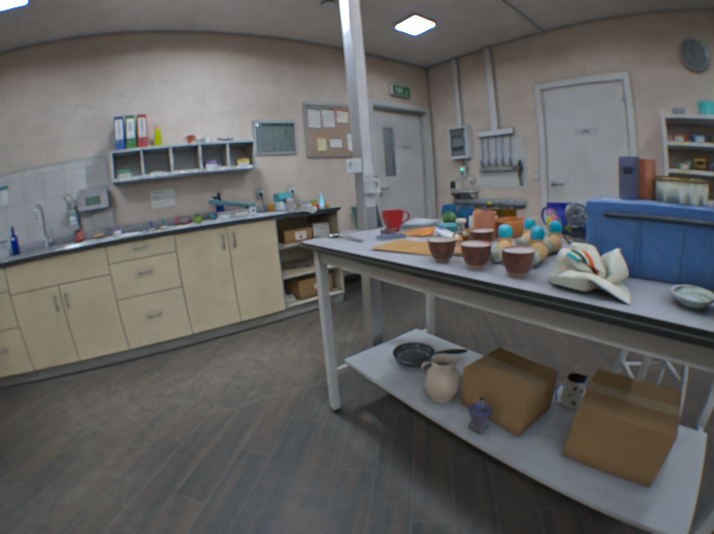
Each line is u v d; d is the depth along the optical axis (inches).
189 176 104.37
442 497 37.29
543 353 70.08
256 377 73.32
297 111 123.37
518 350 73.62
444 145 162.37
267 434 53.63
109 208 90.22
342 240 51.58
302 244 53.16
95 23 69.17
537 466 29.45
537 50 107.54
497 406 37.69
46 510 27.63
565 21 89.77
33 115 69.66
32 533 22.09
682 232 17.16
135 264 78.70
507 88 124.78
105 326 75.20
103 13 65.86
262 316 104.86
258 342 92.15
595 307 17.82
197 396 65.37
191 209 106.45
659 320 14.01
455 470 41.84
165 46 90.84
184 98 98.62
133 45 84.44
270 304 103.44
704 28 46.05
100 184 87.37
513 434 35.45
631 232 20.93
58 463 38.70
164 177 95.84
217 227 90.76
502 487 36.73
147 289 81.30
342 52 130.36
